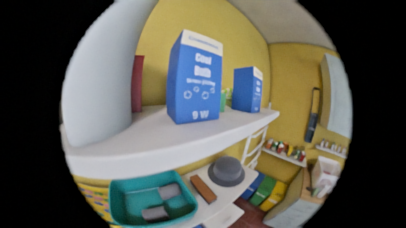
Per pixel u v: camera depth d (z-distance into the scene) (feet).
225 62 1.320
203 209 0.687
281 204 1.355
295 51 1.689
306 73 1.627
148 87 0.774
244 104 0.675
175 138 0.212
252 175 1.237
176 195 0.794
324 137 1.123
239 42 1.440
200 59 0.298
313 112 1.649
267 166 3.352
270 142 2.850
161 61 0.778
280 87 2.761
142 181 0.768
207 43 0.294
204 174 1.331
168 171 0.991
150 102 0.823
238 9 1.177
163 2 0.392
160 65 0.786
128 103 0.247
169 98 0.373
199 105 0.343
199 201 0.809
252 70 0.569
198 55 0.289
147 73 0.728
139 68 0.420
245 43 1.574
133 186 0.674
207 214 0.612
